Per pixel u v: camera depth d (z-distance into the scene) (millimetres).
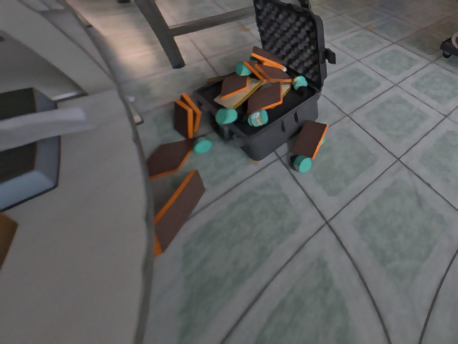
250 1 2299
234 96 1005
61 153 836
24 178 722
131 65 1469
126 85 1332
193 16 2012
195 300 705
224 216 815
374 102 1237
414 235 767
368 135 1072
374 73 1432
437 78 1406
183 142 1020
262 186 883
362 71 1446
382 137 1065
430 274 702
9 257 675
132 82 1349
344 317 654
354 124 1120
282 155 984
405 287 683
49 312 600
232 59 1523
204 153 992
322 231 772
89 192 736
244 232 779
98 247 647
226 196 860
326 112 1177
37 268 649
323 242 751
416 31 1873
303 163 904
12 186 721
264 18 1197
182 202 794
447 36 1817
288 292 685
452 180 913
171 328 689
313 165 952
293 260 724
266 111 1007
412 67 1488
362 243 749
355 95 1277
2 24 903
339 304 665
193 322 686
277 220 797
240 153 989
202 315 688
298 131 1068
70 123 829
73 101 996
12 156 756
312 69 1098
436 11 2193
